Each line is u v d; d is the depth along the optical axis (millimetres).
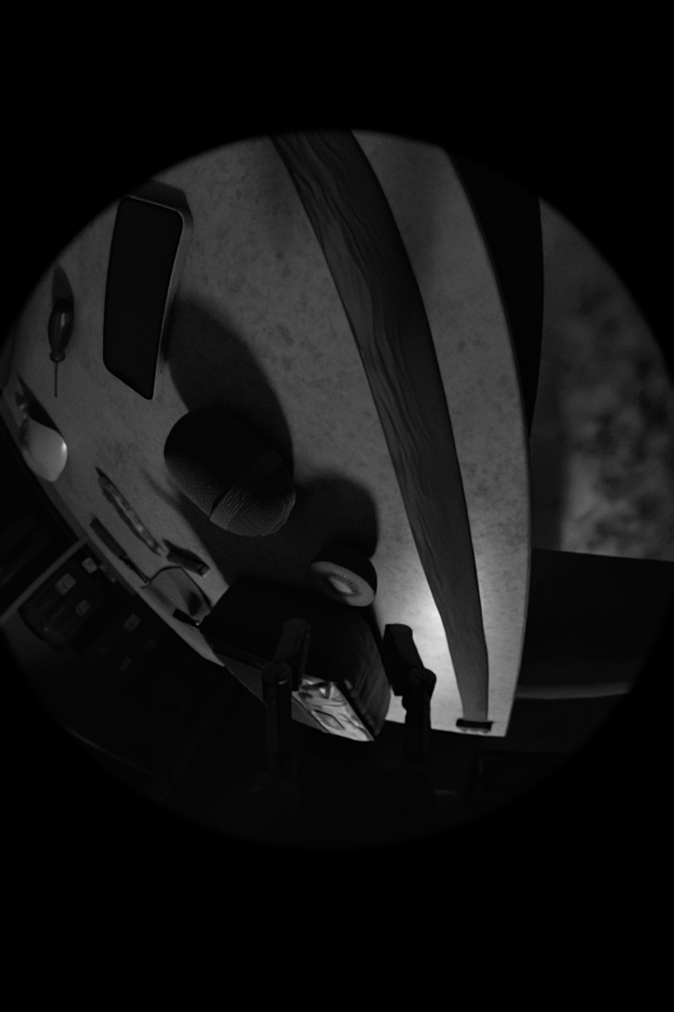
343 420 171
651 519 240
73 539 1270
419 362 131
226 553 321
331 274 124
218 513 177
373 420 163
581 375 211
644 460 217
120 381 229
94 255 158
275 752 67
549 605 883
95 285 176
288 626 133
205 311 160
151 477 297
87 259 162
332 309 136
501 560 182
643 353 170
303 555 263
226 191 111
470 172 358
